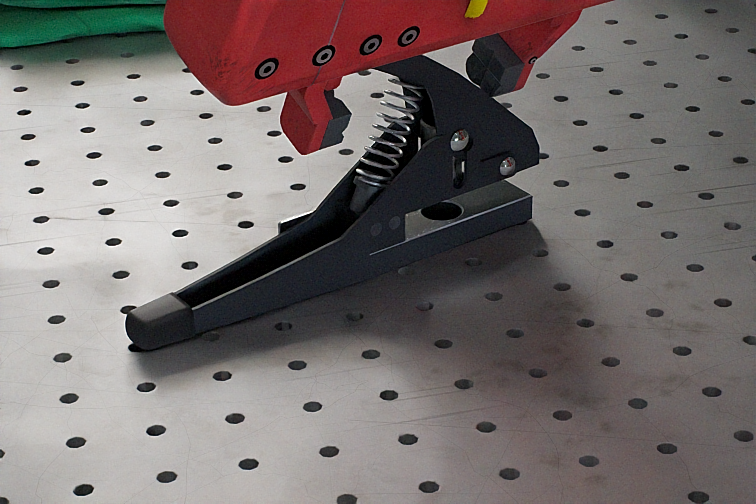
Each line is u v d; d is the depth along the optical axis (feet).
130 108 2.551
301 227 2.106
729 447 1.806
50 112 2.545
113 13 2.765
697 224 2.213
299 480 1.775
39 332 2.029
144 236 2.220
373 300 2.073
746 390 1.894
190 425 1.862
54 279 2.133
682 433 1.829
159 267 2.152
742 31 2.743
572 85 2.583
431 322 2.028
